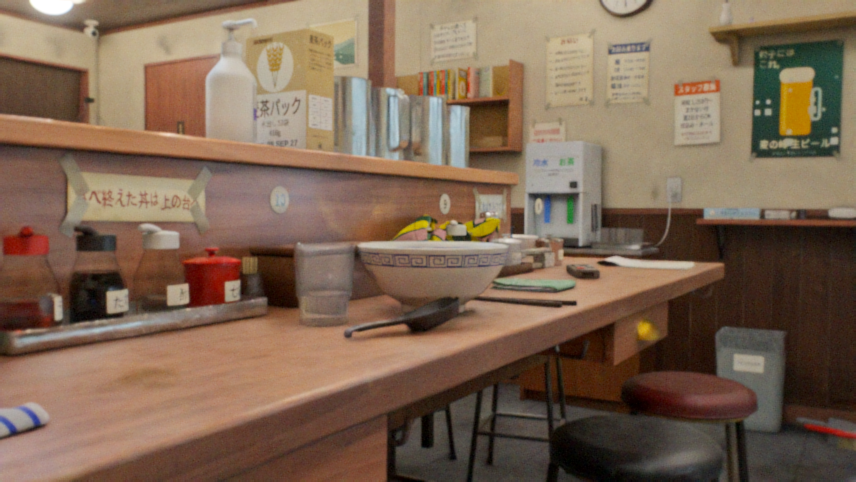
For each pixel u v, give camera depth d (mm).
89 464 397
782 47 3419
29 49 5457
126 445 425
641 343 1364
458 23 4269
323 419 561
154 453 430
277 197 1141
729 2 3532
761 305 3500
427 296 943
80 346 729
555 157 3673
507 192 1854
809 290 3395
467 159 1827
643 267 1838
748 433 3263
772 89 3443
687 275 1642
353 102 1423
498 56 4152
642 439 1342
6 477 373
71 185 849
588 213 3690
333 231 1264
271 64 1260
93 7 5198
